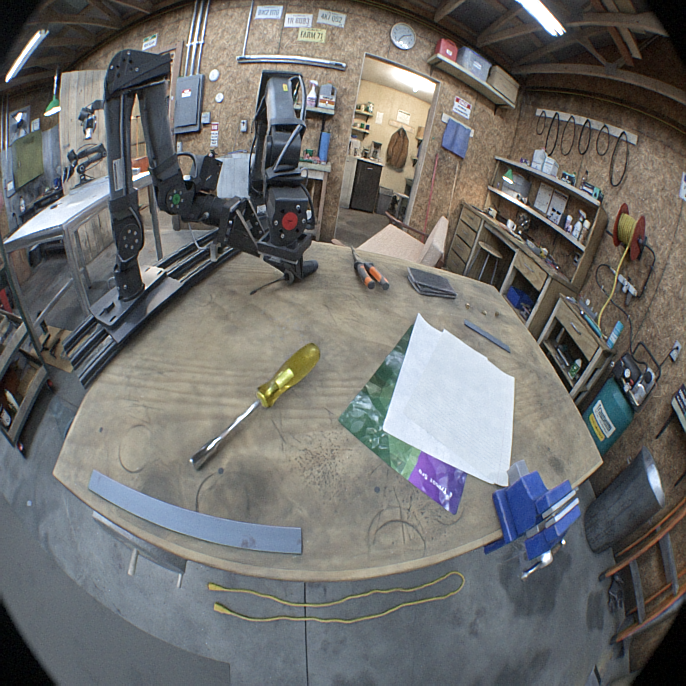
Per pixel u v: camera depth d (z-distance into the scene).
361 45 1.674
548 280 1.418
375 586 0.713
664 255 0.461
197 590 0.538
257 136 0.514
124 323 0.314
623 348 0.934
